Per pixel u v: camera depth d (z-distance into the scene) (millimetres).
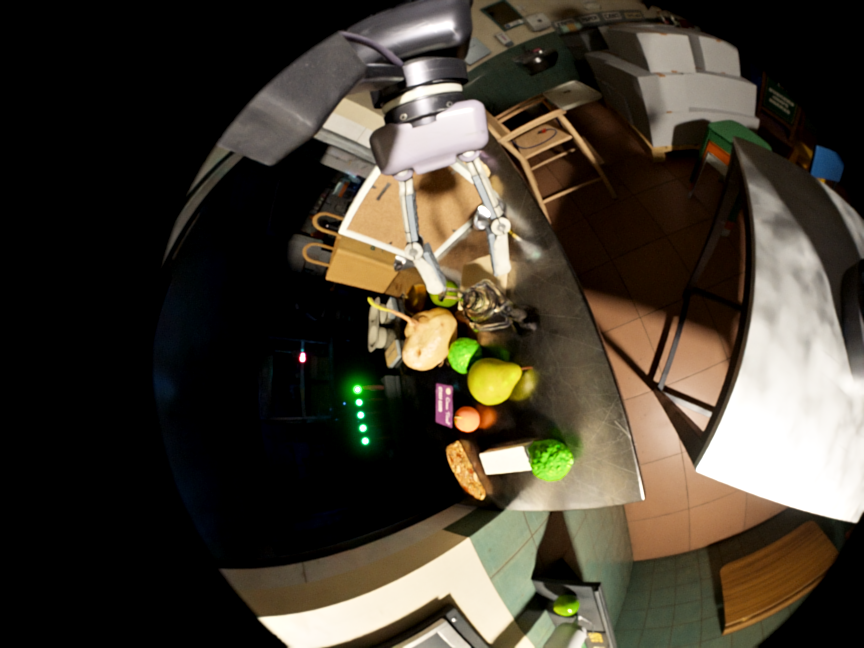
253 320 1973
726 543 549
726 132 266
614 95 739
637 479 228
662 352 1000
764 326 139
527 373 324
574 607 193
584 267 1253
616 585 562
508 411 337
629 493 230
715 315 843
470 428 340
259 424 3009
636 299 1085
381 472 2669
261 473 2156
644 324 1059
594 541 558
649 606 439
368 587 100
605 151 1163
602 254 1195
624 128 1052
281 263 1642
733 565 329
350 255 482
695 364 899
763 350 140
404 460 503
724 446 158
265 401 851
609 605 442
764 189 105
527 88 1179
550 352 307
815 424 76
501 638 144
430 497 498
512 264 352
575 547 454
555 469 235
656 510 900
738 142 103
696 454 192
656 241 1017
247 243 886
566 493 276
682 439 270
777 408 122
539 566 320
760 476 120
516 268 348
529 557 315
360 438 3200
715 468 159
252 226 791
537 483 301
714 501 716
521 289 339
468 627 126
